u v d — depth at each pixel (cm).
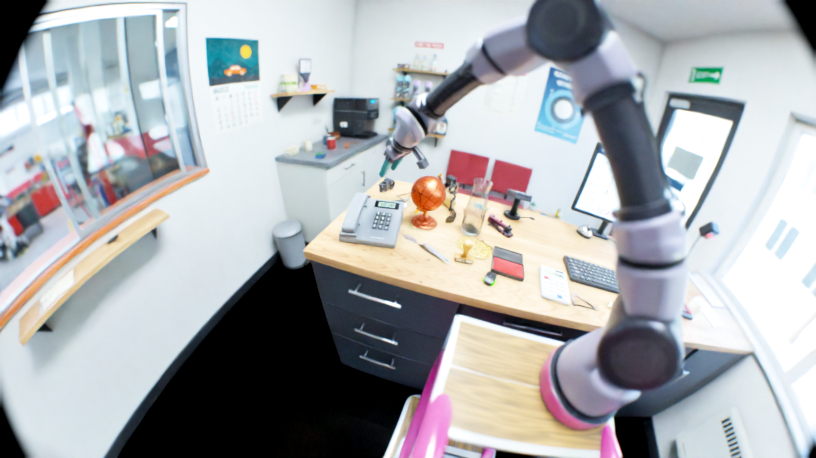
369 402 112.6
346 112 204.4
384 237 73.1
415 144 56.0
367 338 90.9
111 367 50.2
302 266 190.9
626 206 20.9
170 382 86.8
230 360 113.1
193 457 61.0
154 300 81.3
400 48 189.0
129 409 54.9
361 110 200.2
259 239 165.4
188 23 52.5
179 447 61.3
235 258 143.4
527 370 38.6
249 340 127.9
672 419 72.5
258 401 99.0
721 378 51.5
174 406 77.2
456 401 33.6
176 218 90.7
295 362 123.8
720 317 55.7
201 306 116.7
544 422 30.2
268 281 171.9
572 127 189.7
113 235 54.8
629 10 88.7
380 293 70.8
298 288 171.5
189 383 91.9
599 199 81.8
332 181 167.2
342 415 104.2
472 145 233.0
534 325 62.6
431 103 41.6
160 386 79.5
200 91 80.0
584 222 242.2
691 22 53.0
